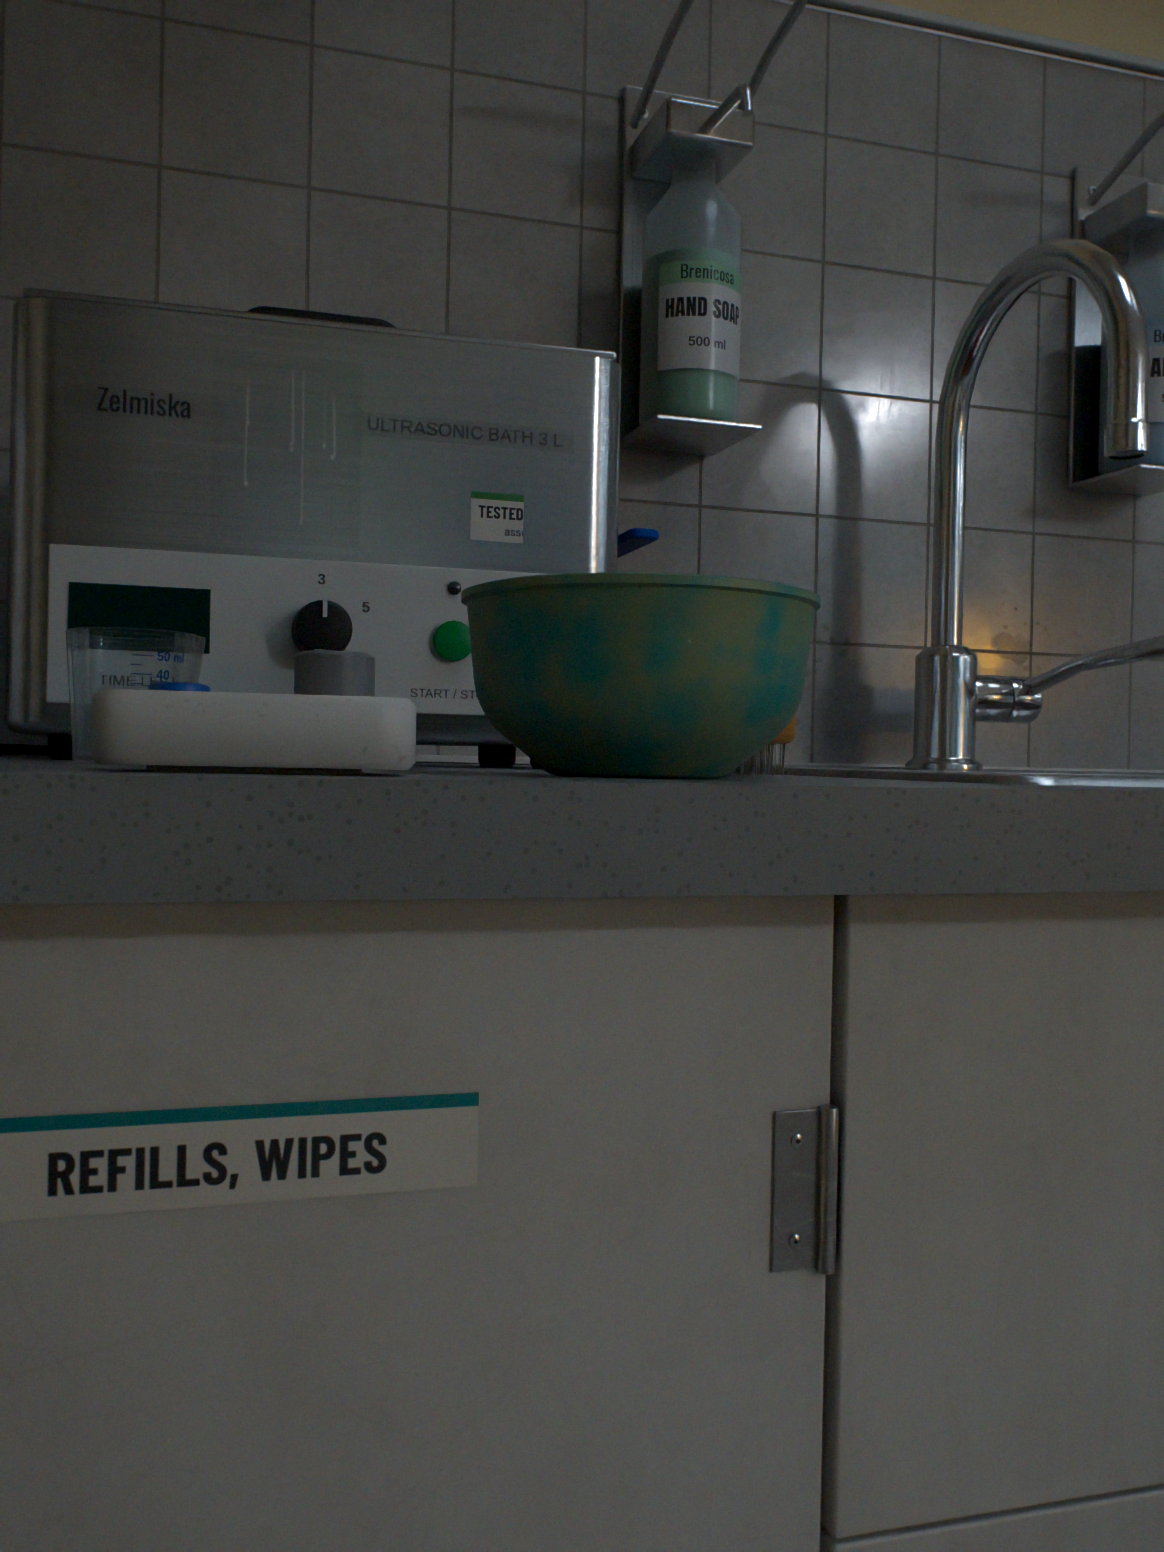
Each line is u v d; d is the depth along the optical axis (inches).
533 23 37.97
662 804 13.68
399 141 36.89
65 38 34.34
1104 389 41.93
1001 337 42.62
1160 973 16.95
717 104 39.38
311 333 24.57
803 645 16.99
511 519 25.65
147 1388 13.39
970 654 38.03
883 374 41.39
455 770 21.20
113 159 34.71
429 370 25.18
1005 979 16.28
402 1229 14.13
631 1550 14.93
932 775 20.29
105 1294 13.26
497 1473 14.47
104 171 34.65
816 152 40.63
